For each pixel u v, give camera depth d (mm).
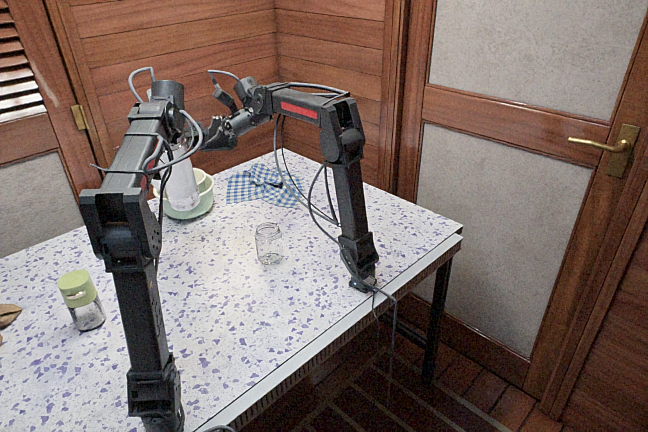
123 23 1388
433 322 1550
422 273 1181
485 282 1615
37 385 889
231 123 1115
